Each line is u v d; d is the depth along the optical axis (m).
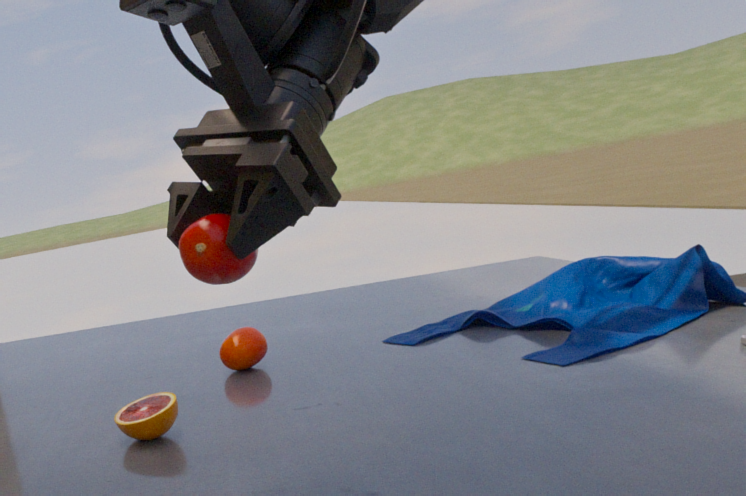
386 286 1.316
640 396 0.564
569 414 0.555
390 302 1.154
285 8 0.395
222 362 0.894
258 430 0.658
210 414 0.737
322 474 0.532
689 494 0.407
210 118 0.429
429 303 1.086
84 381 1.008
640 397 0.562
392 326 0.979
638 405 0.547
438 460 0.518
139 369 1.017
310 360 0.879
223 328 1.211
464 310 0.991
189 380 0.897
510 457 0.500
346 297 1.282
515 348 0.761
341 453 0.566
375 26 0.392
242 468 0.574
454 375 0.709
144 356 1.103
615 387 0.593
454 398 0.642
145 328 1.371
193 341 1.147
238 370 0.892
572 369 0.659
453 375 0.710
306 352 0.925
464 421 0.583
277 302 1.376
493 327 0.867
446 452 0.529
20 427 0.829
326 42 0.405
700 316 0.747
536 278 1.119
